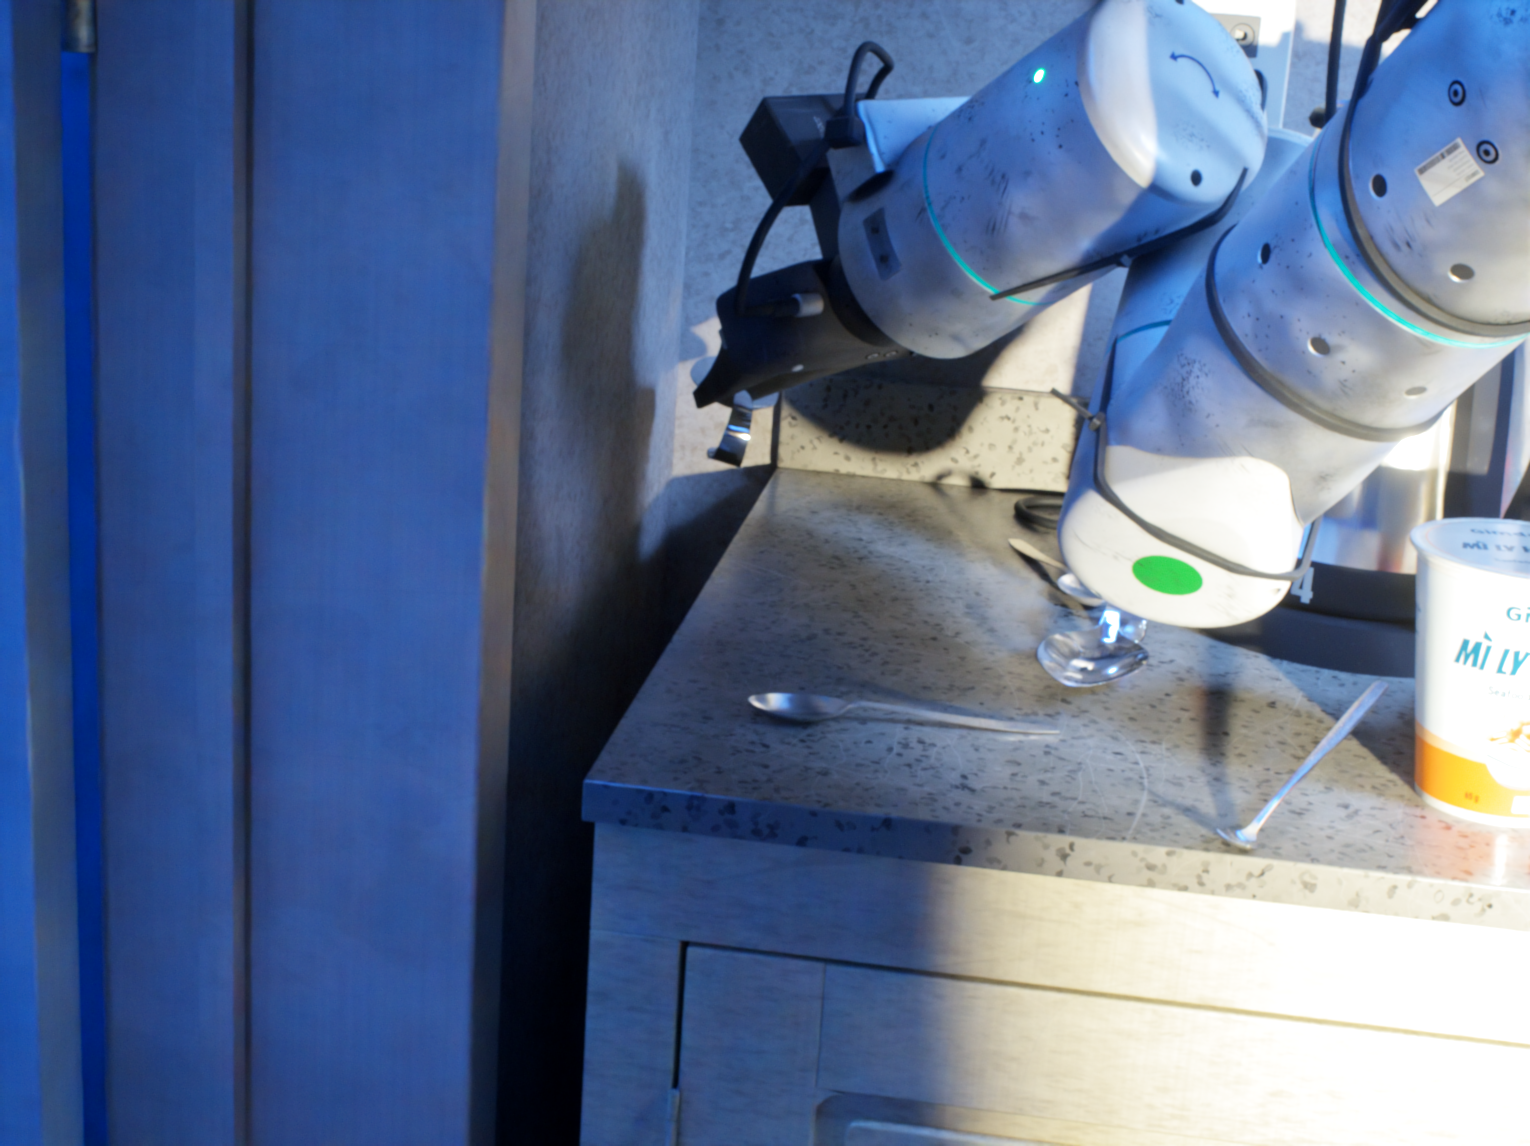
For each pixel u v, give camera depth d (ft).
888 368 4.664
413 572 3.042
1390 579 3.613
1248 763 3.226
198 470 2.997
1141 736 3.303
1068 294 3.390
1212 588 3.126
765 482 4.767
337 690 3.105
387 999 3.224
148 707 3.153
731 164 4.596
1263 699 3.497
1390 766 3.252
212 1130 3.272
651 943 3.120
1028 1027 3.078
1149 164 3.041
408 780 3.127
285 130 2.903
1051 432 4.589
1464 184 2.414
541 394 3.529
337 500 3.030
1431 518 3.587
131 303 2.996
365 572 3.052
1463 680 3.014
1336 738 3.176
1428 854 2.949
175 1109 3.325
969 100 3.328
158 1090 3.321
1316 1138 3.062
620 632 4.395
